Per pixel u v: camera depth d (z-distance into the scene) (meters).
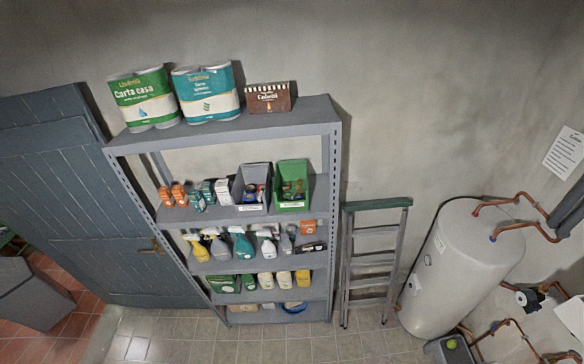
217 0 0.780
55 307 1.925
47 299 1.854
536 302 0.955
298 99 0.998
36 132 0.906
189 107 0.829
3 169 1.038
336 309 2.045
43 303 1.831
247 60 0.928
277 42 0.890
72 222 1.316
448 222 1.228
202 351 1.820
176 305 2.057
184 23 0.820
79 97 0.848
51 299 1.884
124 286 1.835
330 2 0.803
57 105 0.856
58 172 1.072
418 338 1.776
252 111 0.898
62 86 0.809
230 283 1.580
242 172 1.218
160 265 1.622
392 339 1.799
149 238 1.401
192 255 1.451
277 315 1.947
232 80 0.818
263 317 1.940
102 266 1.637
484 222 1.187
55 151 0.993
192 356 1.788
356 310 2.021
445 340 1.551
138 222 1.329
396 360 1.672
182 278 1.740
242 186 1.208
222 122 0.875
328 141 1.180
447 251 1.161
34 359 1.734
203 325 1.994
